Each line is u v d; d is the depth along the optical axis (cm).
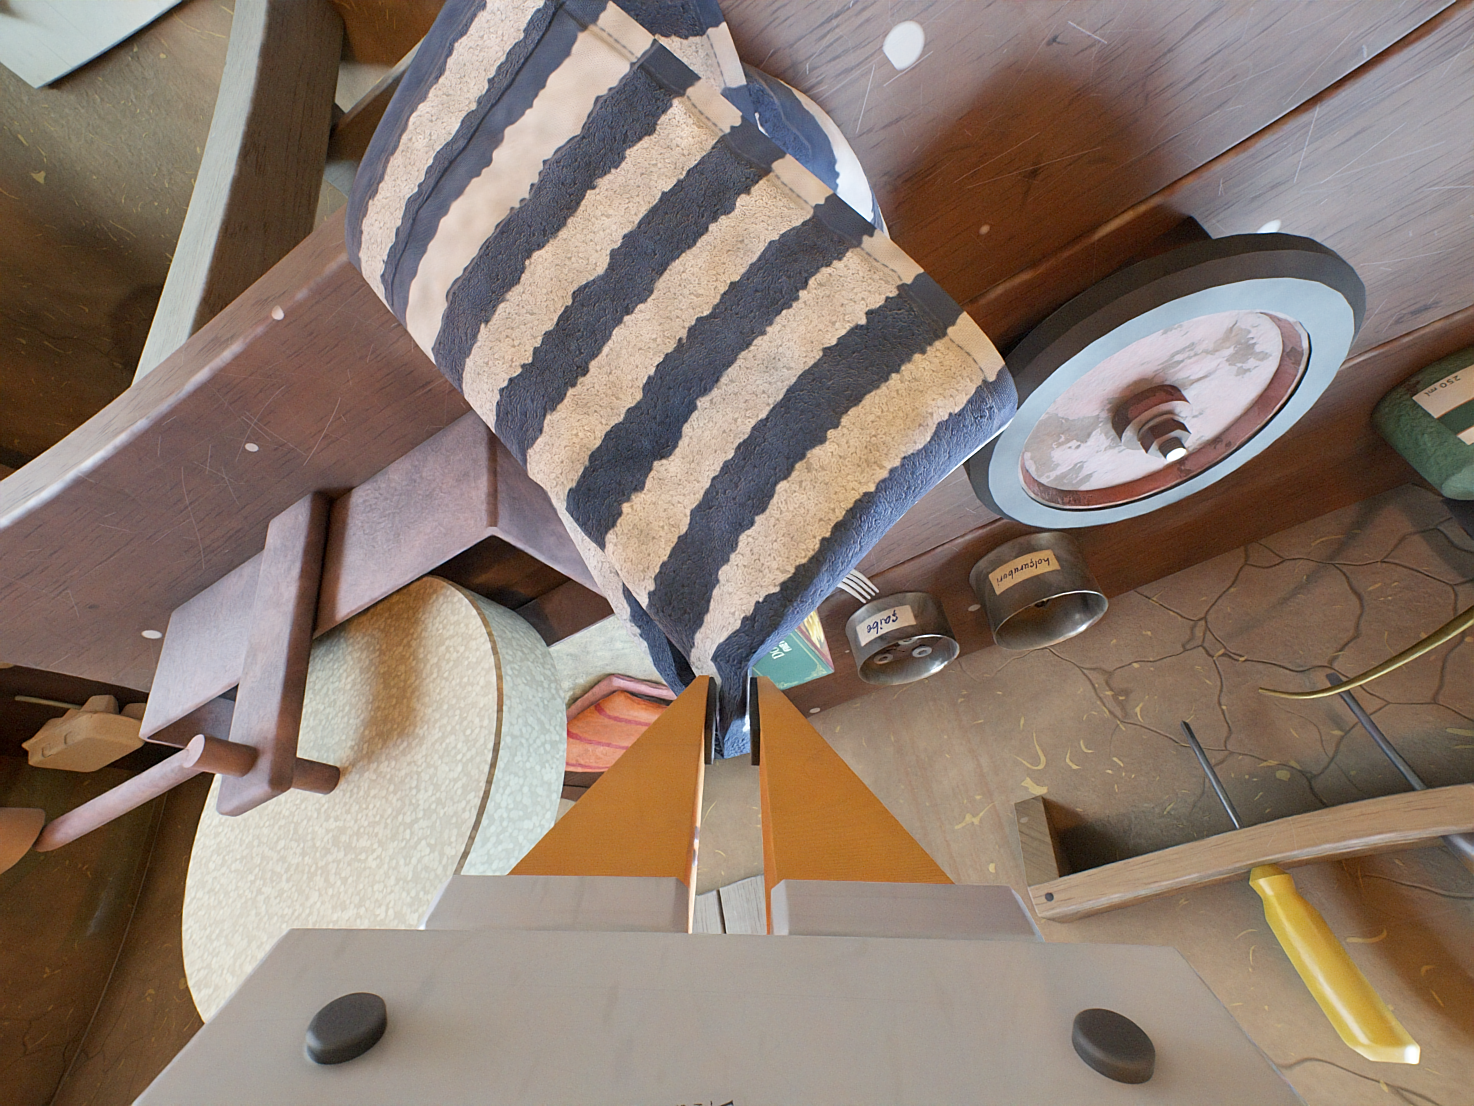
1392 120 36.7
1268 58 33.0
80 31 95.8
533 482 39.4
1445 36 34.6
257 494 42.6
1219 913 59.8
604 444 21.9
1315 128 36.0
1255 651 65.3
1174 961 7.9
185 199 110.1
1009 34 30.0
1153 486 42.5
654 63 23.6
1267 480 58.8
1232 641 66.4
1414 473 61.4
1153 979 7.7
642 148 23.4
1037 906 59.2
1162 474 42.4
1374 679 60.7
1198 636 67.9
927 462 20.7
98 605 47.9
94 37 96.1
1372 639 61.7
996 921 9.2
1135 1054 6.6
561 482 21.9
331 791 37.9
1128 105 33.2
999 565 59.4
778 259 22.2
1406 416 51.4
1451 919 54.7
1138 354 34.8
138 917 137.5
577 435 22.0
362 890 34.1
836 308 21.6
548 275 23.2
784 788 13.4
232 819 41.5
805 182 22.9
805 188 22.8
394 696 38.4
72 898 134.1
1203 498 59.3
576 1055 6.7
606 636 60.2
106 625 49.5
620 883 9.8
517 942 8.0
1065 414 37.3
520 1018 7.1
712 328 21.9
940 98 31.5
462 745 34.4
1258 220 39.2
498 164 24.1
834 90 30.5
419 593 40.9
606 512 21.4
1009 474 38.7
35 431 137.2
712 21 26.3
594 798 13.0
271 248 67.8
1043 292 40.4
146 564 45.6
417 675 38.1
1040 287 40.1
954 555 60.0
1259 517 63.1
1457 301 46.8
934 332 21.3
